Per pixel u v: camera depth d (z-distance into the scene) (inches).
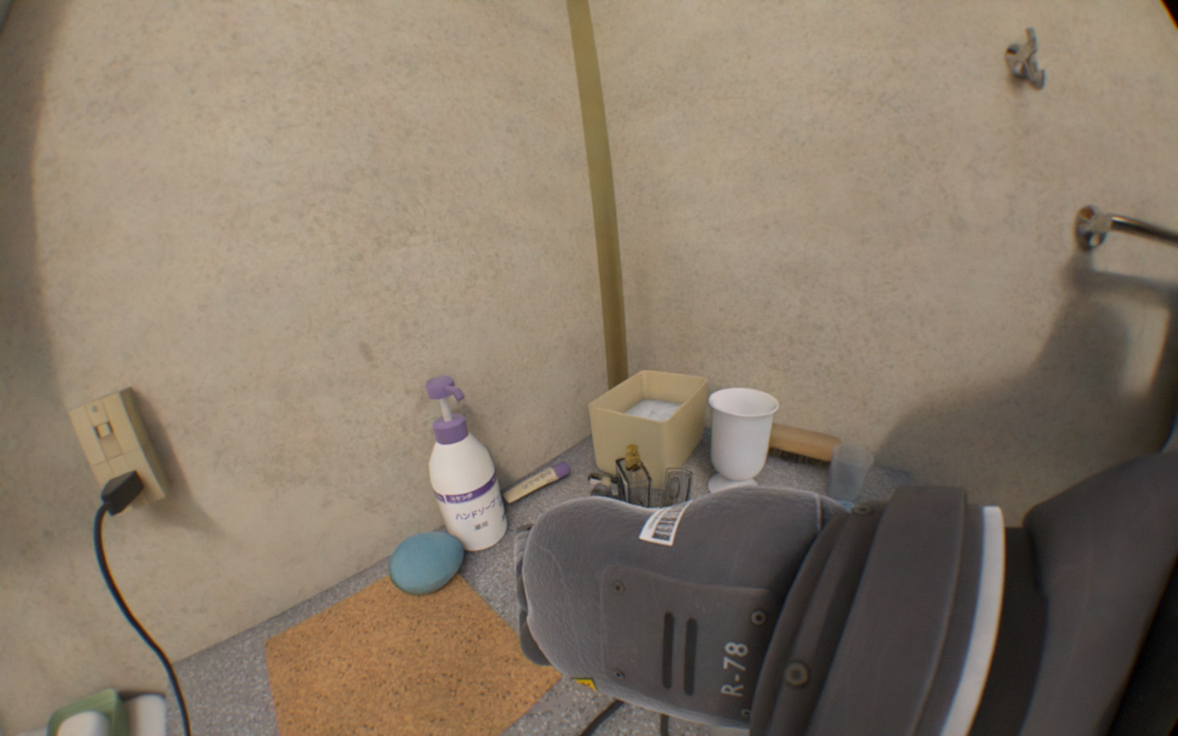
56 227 3.20
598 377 22.96
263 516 9.39
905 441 12.93
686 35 14.15
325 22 7.65
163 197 5.81
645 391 22.15
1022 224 6.45
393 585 11.33
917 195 9.80
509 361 17.22
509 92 14.39
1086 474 5.02
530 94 15.32
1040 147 4.54
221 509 8.25
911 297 11.39
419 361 13.66
